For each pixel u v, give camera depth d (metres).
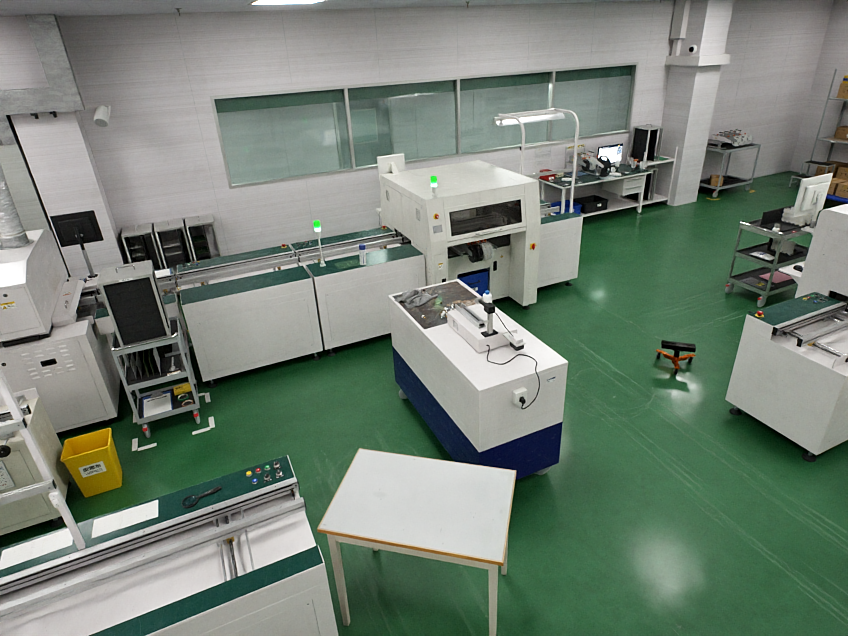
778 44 9.804
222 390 5.036
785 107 10.554
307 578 2.289
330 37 6.572
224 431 4.505
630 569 3.213
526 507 3.661
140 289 4.037
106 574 2.304
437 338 3.755
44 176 5.614
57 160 5.607
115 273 4.034
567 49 8.015
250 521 2.520
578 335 5.668
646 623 2.920
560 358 3.465
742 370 4.227
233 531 2.510
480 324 3.625
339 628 2.965
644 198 9.430
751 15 9.263
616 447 4.144
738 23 9.211
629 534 3.434
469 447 3.540
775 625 2.882
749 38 9.451
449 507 2.686
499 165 8.309
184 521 2.533
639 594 3.070
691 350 4.928
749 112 10.183
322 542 3.474
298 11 6.314
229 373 5.061
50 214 5.770
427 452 4.180
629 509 3.610
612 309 6.154
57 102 5.293
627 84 10.980
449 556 2.511
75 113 5.513
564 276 6.609
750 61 9.677
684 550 3.314
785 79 10.243
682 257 7.427
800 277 4.473
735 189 10.284
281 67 6.473
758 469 3.883
